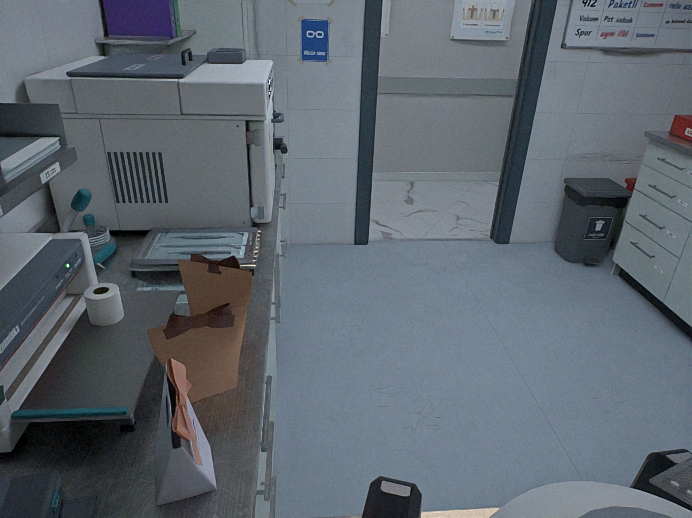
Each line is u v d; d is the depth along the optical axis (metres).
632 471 1.861
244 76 1.331
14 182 0.746
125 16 1.767
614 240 3.507
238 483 0.720
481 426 2.034
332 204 3.334
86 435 0.789
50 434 0.788
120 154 1.313
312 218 3.368
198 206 1.397
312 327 2.601
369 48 2.894
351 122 3.097
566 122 3.209
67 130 1.276
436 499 1.732
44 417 0.739
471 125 4.511
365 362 2.366
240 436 0.796
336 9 2.804
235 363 0.890
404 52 4.182
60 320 0.956
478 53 4.234
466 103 4.418
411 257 3.331
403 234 3.648
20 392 0.786
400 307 2.793
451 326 2.646
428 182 4.687
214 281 1.014
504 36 4.169
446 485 1.783
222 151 1.332
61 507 0.619
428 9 4.048
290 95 2.994
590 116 3.204
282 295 2.866
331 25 2.839
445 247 3.480
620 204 3.130
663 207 2.712
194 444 0.631
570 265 3.299
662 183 2.717
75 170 1.323
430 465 1.857
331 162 3.202
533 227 3.537
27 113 0.889
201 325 0.841
